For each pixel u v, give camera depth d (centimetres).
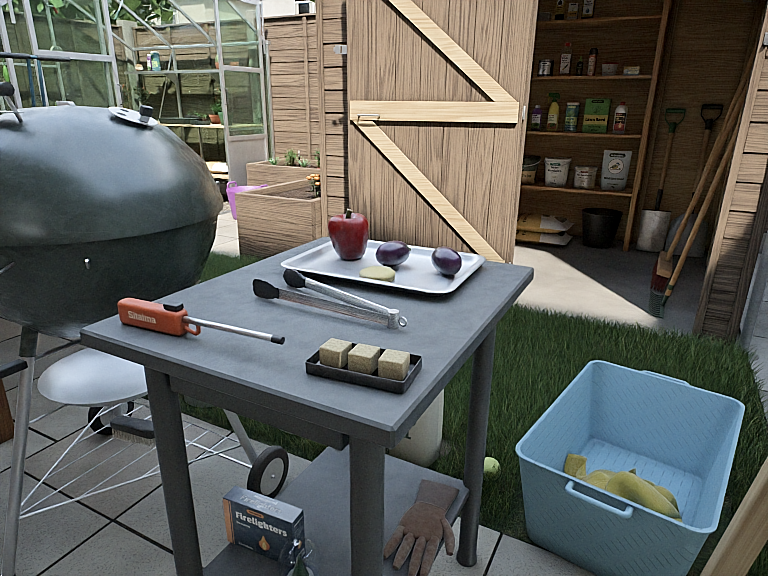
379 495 64.8
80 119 100.7
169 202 102.6
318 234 328.0
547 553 126.6
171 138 112.3
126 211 96.3
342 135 296.4
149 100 630.6
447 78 247.2
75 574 119.8
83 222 92.4
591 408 166.8
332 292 84.2
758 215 215.3
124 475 151.3
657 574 109.9
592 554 119.0
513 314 259.9
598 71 388.7
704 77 360.0
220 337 71.8
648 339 232.1
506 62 239.0
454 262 95.0
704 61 357.4
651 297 288.7
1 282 94.8
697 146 373.4
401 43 247.1
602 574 119.5
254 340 71.0
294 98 535.1
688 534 101.7
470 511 117.8
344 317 78.8
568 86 400.9
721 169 249.4
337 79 287.4
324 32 282.9
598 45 383.9
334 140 299.6
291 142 551.9
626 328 246.9
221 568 95.8
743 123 209.0
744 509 67.5
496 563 123.7
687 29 356.7
